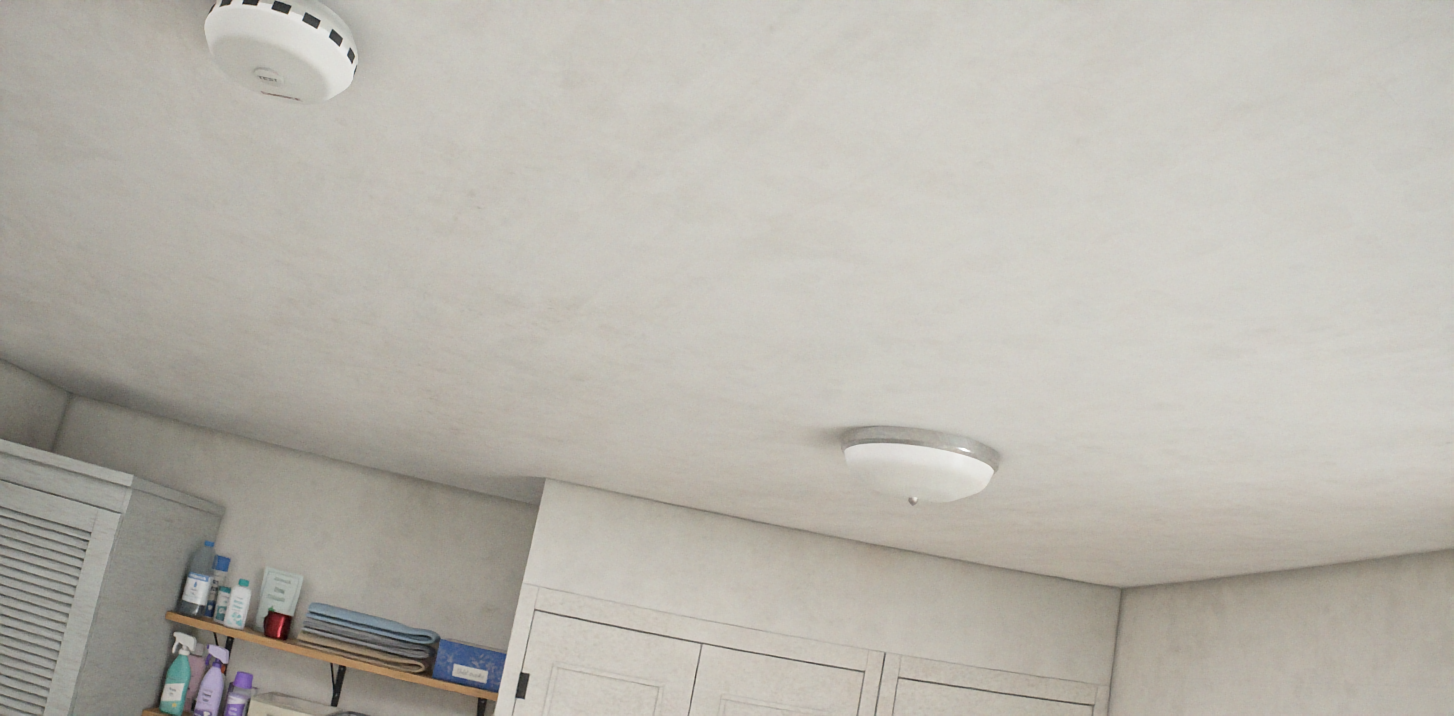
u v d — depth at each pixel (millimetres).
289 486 3228
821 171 741
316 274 1234
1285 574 2042
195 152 911
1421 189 584
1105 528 1907
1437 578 1591
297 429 2740
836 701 2575
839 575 2668
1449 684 1501
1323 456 1186
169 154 927
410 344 1497
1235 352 917
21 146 972
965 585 2708
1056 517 1881
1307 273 732
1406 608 1650
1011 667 2663
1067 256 796
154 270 1368
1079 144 633
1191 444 1243
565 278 1078
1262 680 2025
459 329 1360
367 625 2969
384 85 726
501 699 2454
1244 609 2161
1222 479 1386
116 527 2426
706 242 912
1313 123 549
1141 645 2581
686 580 2608
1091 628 2724
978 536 2265
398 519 3254
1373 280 717
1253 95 539
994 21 532
